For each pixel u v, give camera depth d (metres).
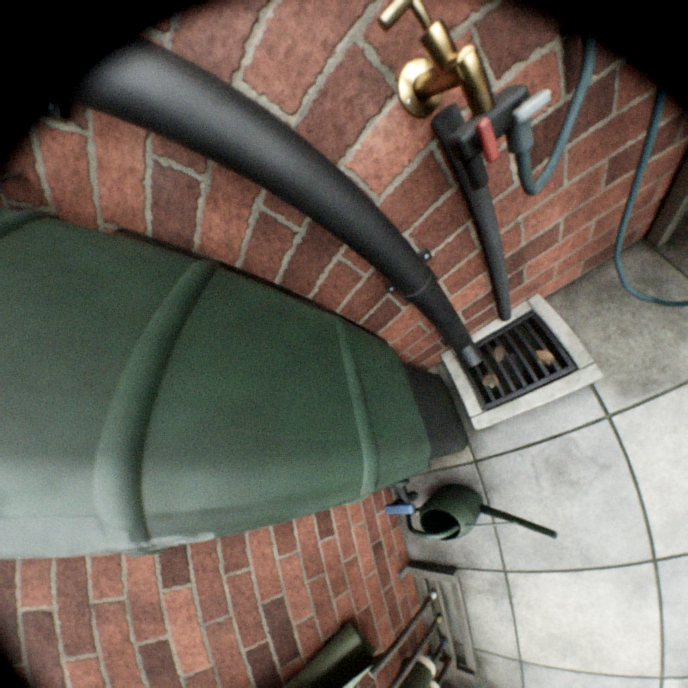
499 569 0.409
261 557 0.356
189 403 0.098
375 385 0.284
